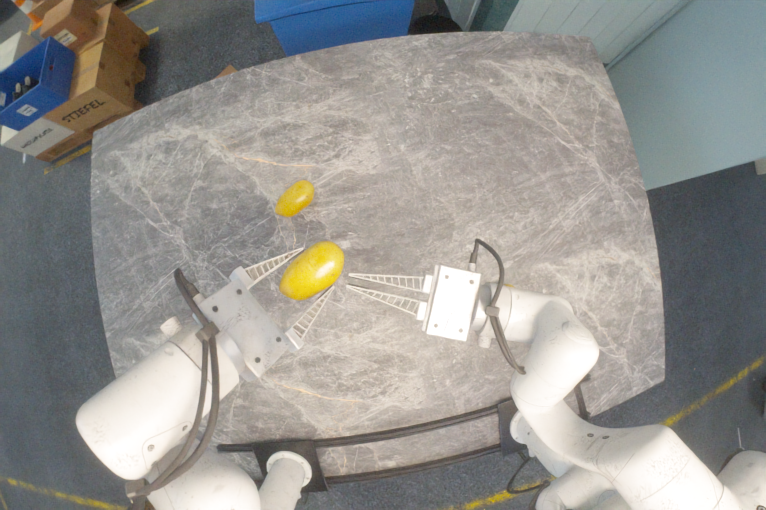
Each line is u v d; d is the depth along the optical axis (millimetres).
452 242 687
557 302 341
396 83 702
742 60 676
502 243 687
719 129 879
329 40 902
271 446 643
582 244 686
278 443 644
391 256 686
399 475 646
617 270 683
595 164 694
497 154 695
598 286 682
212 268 686
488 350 678
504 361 676
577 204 690
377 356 678
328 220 690
